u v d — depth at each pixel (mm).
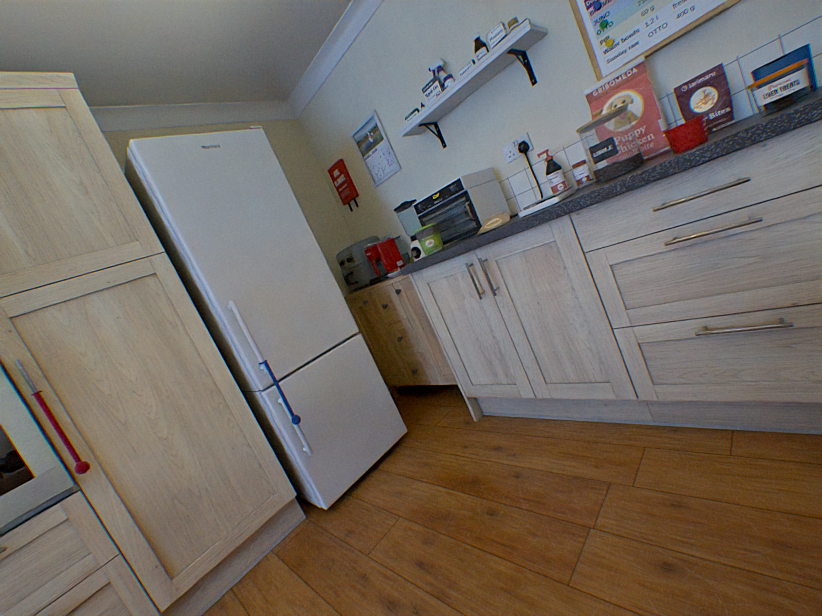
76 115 1406
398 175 2330
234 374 1764
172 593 1326
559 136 1627
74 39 1462
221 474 1507
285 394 1634
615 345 1254
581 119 1545
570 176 1657
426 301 1790
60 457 1219
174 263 1689
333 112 2486
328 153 2685
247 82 2224
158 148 1484
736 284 975
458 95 1747
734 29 1163
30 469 1139
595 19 1375
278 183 1807
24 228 1258
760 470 1004
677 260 1043
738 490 979
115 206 1442
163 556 1336
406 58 1968
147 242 1483
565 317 1345
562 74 1525
